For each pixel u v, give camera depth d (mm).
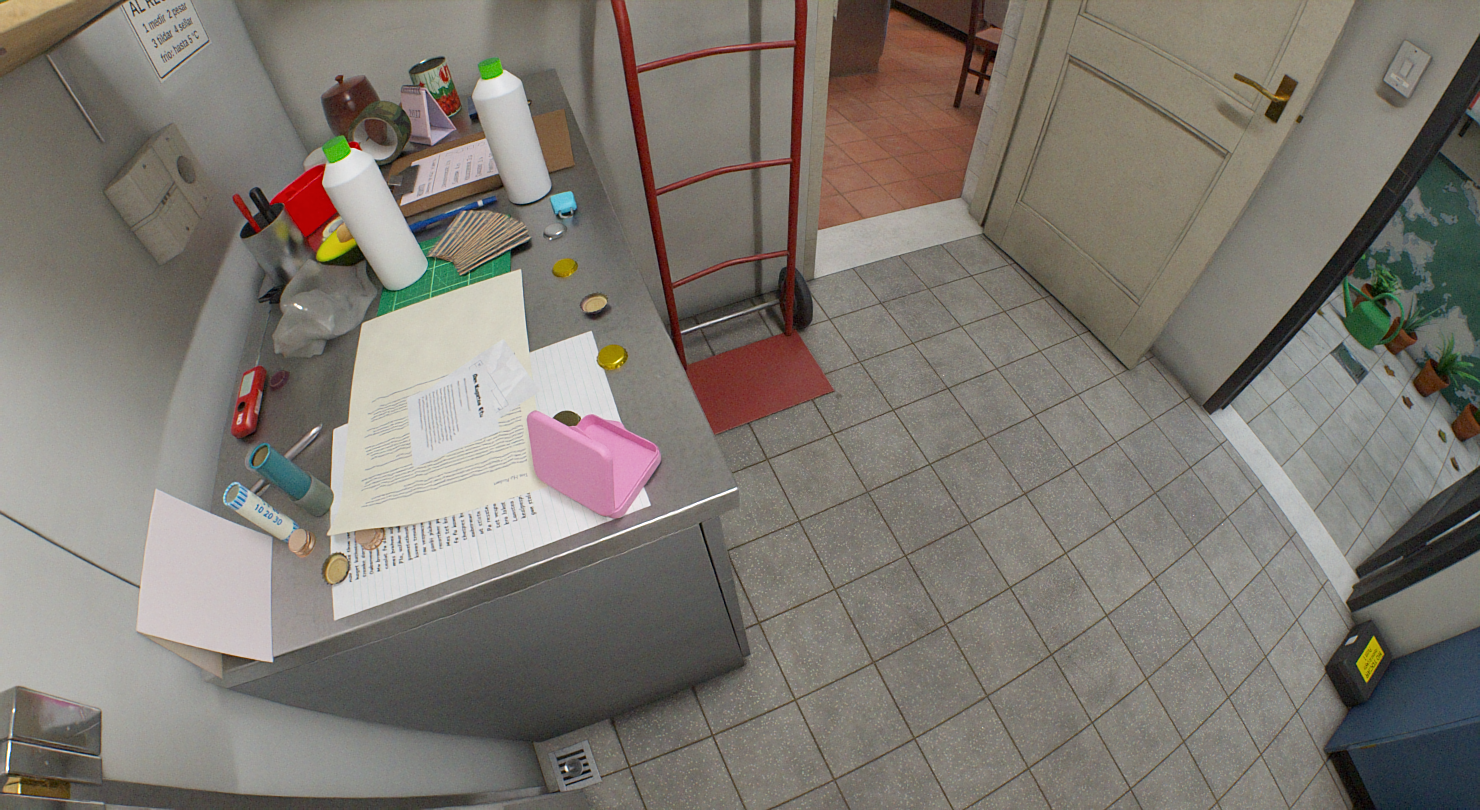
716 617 726
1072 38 1291
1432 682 739
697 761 1050
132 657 250
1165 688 1103
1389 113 706
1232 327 1390
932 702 1123
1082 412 1580
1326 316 1930
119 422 309
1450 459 1459
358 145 684
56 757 107
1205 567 1280
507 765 885
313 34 679
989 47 2384
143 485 326
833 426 1543
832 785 1024
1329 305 1982
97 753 133
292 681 376
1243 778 942
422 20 777
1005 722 1089
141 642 266
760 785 1024
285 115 749
